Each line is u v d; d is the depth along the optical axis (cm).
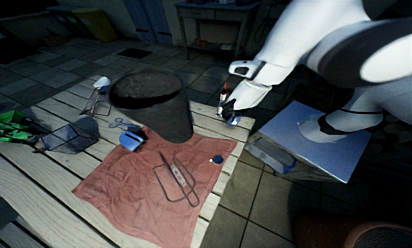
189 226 27.0
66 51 246.6
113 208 29.3
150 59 217.8
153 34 250.5
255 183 89.8
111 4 228.4
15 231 44.4
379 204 80.6
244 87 29.1
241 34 143.7
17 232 44.2
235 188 88.1
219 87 163.1
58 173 34.8
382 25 12.9
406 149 59.6
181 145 39.5
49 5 282.0
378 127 78.5
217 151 37.8
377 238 46.2
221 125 44.3
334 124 45.5
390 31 12.4
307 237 59.5
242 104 32.5
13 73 195.8
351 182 89.0
